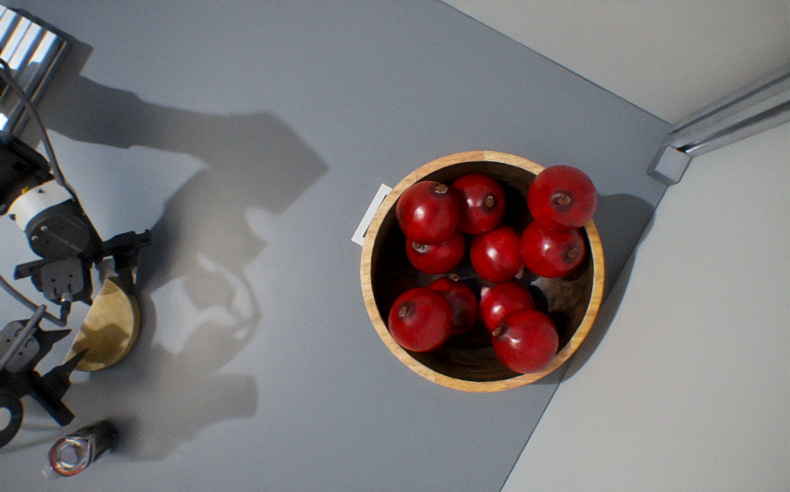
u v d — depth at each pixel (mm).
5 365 681
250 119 915
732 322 556
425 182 770
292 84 916
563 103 910
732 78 713
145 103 918
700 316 616
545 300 868
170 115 917
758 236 592
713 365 548
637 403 644
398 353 786
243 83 917
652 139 907
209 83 917
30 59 888
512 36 905
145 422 903
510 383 783
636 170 906
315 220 909
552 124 909
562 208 714
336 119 913
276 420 901
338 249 907
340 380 901
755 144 705
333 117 914
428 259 817
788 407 433
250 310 906
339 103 914
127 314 880
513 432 896
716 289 614
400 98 913
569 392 843
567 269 776
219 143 914
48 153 711
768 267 548
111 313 879
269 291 907
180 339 906
